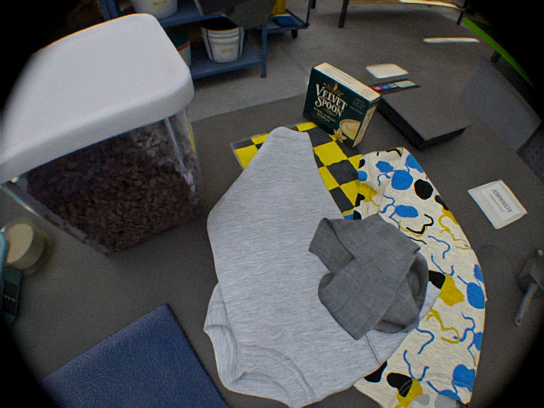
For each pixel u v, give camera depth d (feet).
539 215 1.186
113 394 0.711
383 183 1.137
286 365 0.767
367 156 1.247
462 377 0.711
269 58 7.296
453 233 1.012
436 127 1.308
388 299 0.815
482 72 3.068
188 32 6.764
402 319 0.773
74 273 0.937
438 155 1.358
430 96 1.462
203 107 5.992
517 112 2.682
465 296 0.848
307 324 0.823
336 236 0.956
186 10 4.975
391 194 1.106
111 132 0.538
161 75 0.599
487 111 3.141
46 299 0.875
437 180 1.262
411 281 0.844
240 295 0.817
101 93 0.560
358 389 0.745
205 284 0.947
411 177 1.103
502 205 1.190
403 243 0.926
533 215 1.183
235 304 0.800
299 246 0.907
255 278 0.857
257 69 6.947
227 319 0.837
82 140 0.514
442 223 1.040
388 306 0.801
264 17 0.488
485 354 0.839
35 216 1.055
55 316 0.847
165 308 0.864
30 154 0.468
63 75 0.608
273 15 8.004
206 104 6.054
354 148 1.339
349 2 8.003
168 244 1.022
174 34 5.696
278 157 1.200
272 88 6.492
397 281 0.836
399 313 0.784
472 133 1.485
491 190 1.237
